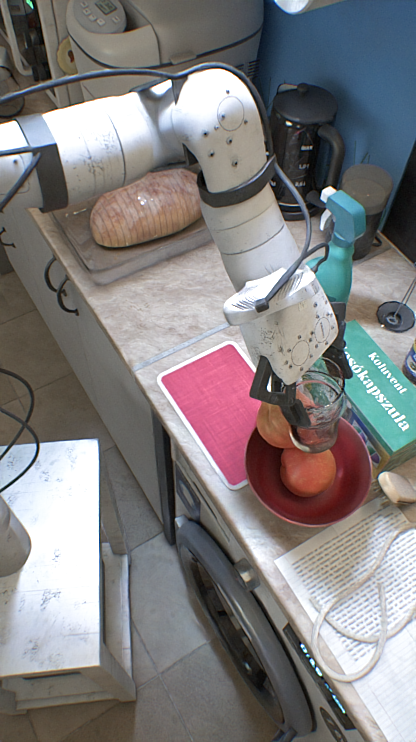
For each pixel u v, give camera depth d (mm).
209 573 1118
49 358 2123
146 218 1117
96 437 1958
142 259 1158
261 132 510
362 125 1127
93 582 960
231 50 1151
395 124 1054
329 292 989
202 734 1512
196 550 1156
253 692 1304
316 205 1180
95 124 448
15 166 434
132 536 1783
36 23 1248
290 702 1038
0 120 1383
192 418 966
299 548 858
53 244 1173
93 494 1041
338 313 678
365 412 866
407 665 779
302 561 848
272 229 549
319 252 1184
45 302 1824
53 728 1509
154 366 1023
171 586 1708
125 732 1509
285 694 1033
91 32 1079
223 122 474
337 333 661
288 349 608
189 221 1172
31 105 1418
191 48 1098
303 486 830
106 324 1069
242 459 929
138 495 1854
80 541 995
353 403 878
